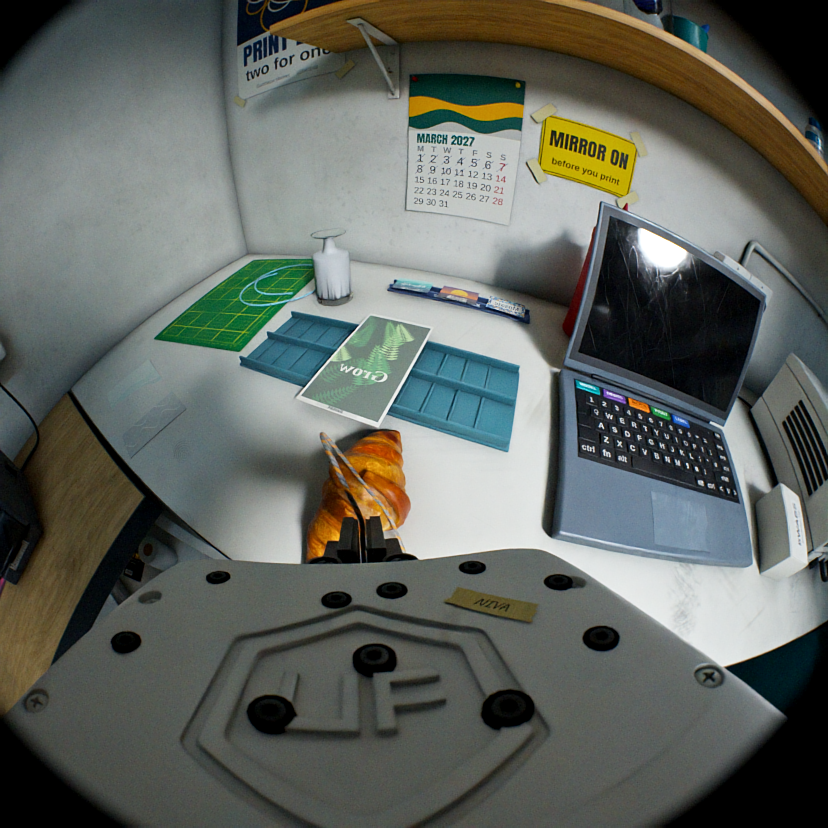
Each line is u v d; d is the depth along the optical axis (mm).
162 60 190
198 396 335
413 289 494
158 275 494
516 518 234
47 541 156
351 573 55
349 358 358
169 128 331
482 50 238
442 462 277
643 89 165
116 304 415
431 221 513
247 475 262
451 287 505
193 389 344
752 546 145
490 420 308
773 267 190
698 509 192
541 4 84
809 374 135
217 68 316
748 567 130
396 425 308
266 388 345
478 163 398
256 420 310
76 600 127
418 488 258
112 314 413
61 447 255
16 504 131
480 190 432
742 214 190
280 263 639
